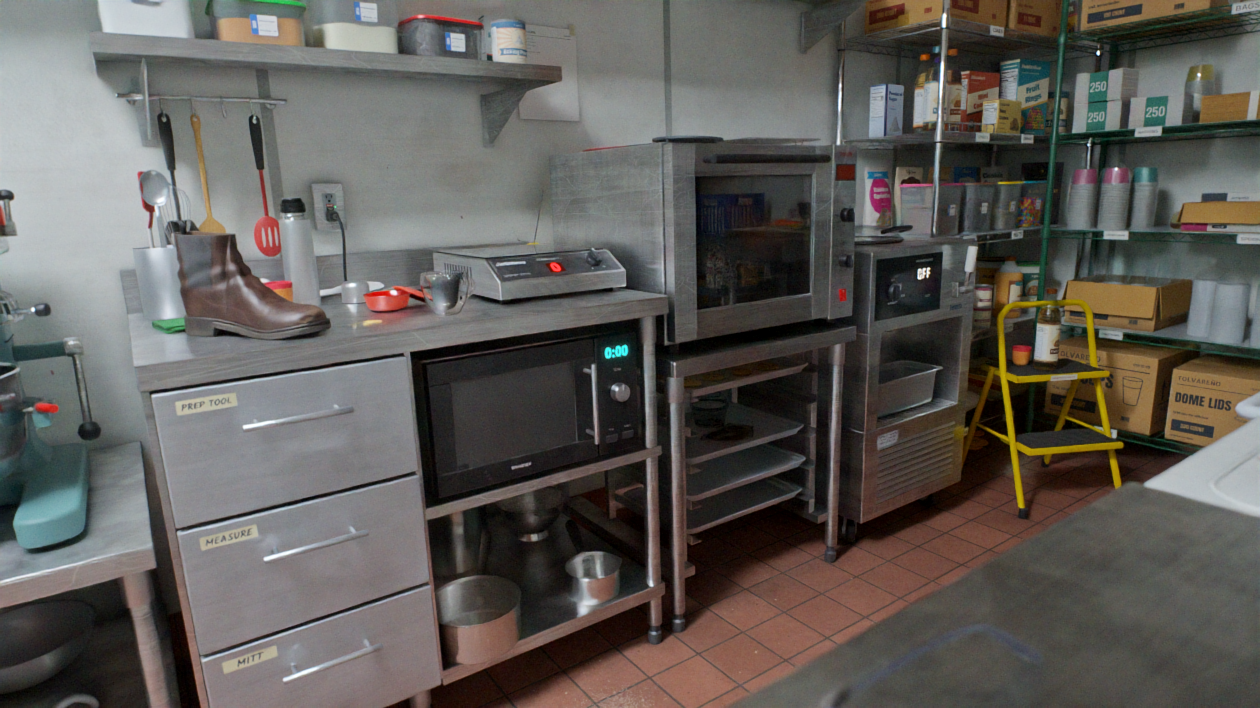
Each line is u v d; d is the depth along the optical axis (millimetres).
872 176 2884
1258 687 335
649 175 1705
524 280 1609
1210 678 342
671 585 1902
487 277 1623
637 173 1743
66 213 1569
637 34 2311
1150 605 403
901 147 3113
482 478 1505
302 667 1324
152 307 1548
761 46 2611
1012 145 3478
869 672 356
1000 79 2941
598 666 1797
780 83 2692
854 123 2957
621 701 1670
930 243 2272
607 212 1873
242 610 1249
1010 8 2759
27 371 1575
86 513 1310
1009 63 2899
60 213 1563
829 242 1980
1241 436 772
